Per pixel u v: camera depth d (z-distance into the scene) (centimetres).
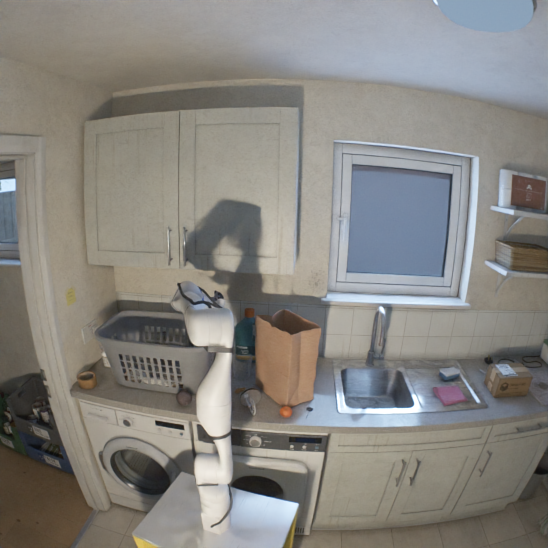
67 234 152.2
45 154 126.6
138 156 151.8
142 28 93.4
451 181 179.3
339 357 196.8
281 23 95.2
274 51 123.3
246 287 193.8
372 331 183.1
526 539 125.5
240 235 155.3
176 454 157.5
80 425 157.5
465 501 148.4
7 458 192.0
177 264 161.0
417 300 186.5
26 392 209.6
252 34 105.5
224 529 96.1
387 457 144.1
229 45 116.5
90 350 175.1
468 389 156.8
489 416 132.1
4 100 96.5
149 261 162.4
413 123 162.5
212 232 156.4
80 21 78.9
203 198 153.2
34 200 125.6
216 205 153.3
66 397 149.0
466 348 186.9
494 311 179.5
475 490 146.8
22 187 123.6
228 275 193.3
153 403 149.8
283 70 149.7
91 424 160.6
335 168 184.3
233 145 146.3
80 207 161.3
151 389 159.3
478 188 165.6
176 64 137.2
